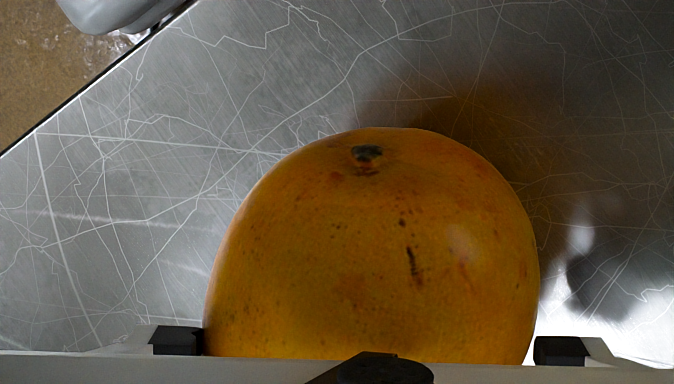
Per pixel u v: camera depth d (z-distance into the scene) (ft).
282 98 0.942
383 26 0.896
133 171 1.010
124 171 1.013
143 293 1.047
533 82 0.872
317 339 0.760
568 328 0.925
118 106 0.994
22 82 4.560
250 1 0.925
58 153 1.029
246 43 0.937
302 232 0.762
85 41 4.410
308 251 0.758
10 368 0.662
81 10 3.808
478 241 0.755
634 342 0.910
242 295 0.794
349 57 0.913
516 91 0.878
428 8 0.880
